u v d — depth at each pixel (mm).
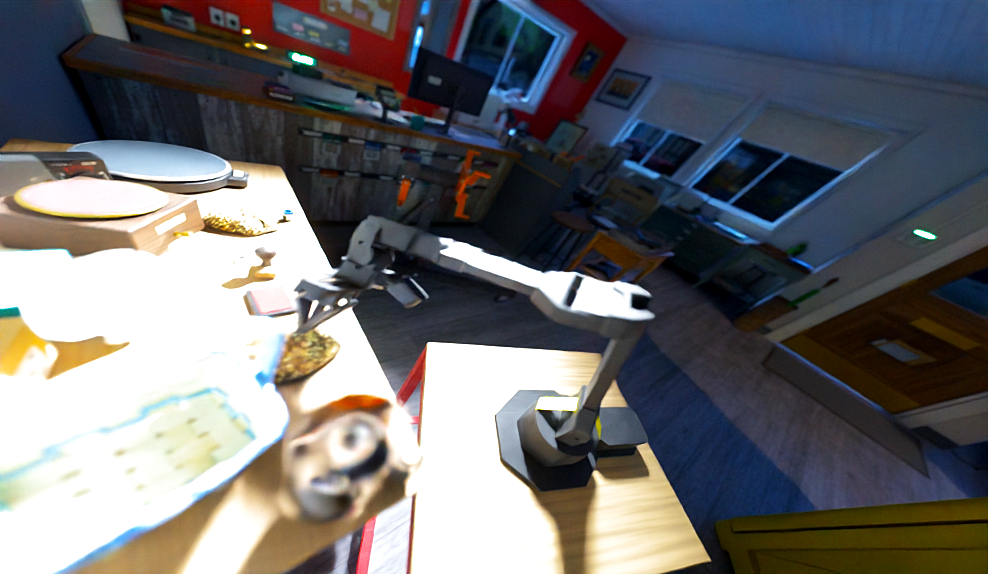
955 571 699
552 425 516
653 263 1903
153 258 386
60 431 258
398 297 401
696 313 2798
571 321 334
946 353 2055
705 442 1519
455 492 449
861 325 2410
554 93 4328
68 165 504
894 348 2219
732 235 3109
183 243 538
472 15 3071
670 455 1385
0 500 238
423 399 559
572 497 496
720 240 3108
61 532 241
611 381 409
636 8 3294
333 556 783
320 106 1450
